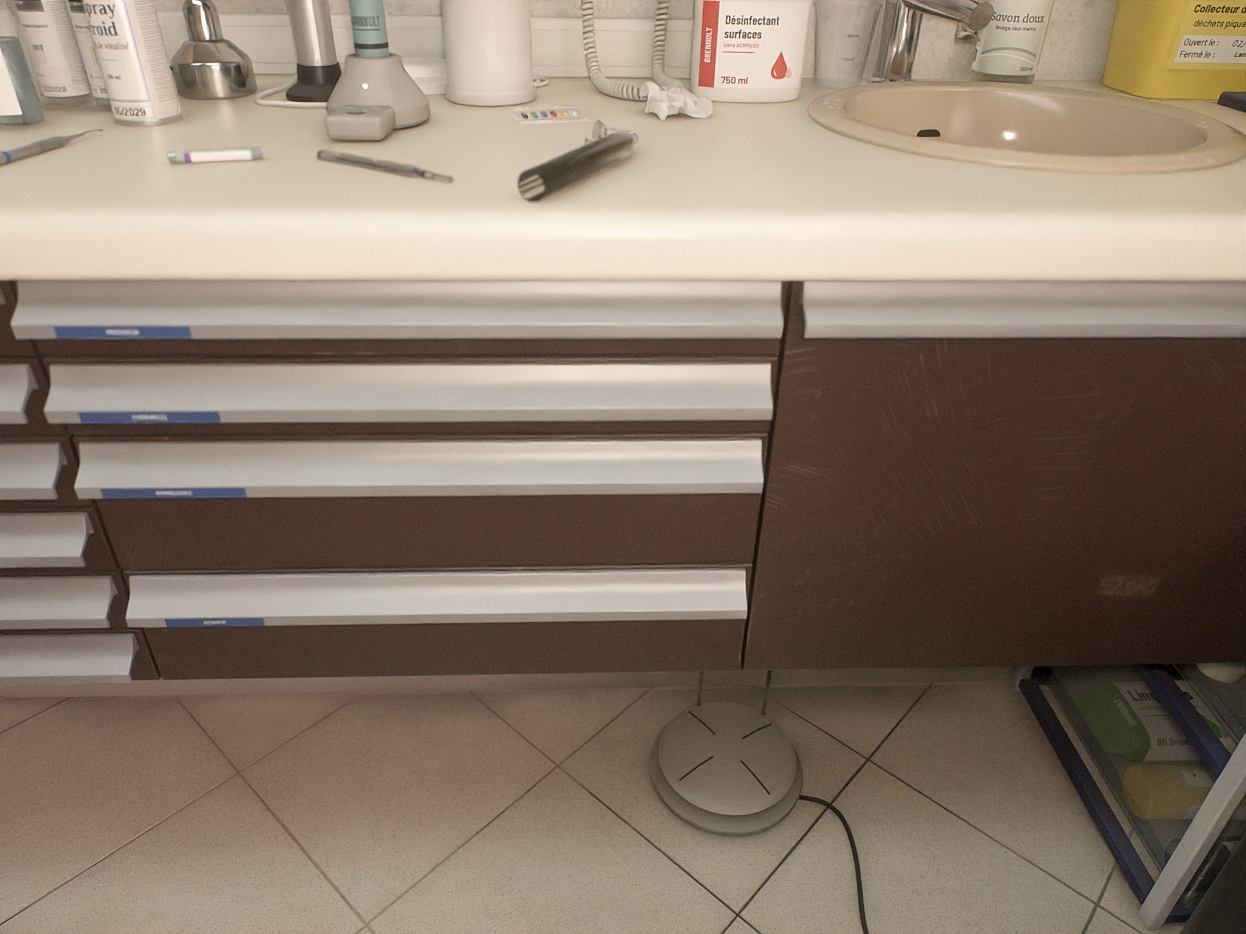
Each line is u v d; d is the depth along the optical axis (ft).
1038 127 2.933
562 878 3.393
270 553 2.208
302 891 3.332
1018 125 2.960
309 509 2.139
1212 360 2.006
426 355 1.947
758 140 2.292
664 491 2.049
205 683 4.108
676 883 3.382
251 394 1.909
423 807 3.651
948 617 2.413
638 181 1.927
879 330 1.845
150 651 2.386
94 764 3.809
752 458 2.068
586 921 3.250
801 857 3.483
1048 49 3.172
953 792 3.753
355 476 2.018
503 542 2.216
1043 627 2.448
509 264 1.744
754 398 1.945
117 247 1.697
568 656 2.441
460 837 3.536
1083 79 3.232
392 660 2.425
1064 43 3.163
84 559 2.196
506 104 2.627
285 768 3.806
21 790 3.692
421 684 4.164
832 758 3.894
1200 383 2.038
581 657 2.445
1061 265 1.788
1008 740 3.994
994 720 4.092
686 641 2.426
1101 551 2.305
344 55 3.029
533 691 4.202
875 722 4.072
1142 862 3.381
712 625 2.397
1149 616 2.440
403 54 3.034
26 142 2.152
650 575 2.273
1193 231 1.765
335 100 2.306
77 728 3.973
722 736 3.800
